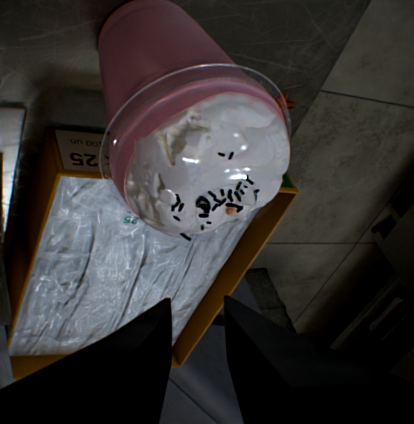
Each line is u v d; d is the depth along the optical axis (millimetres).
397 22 1572
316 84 461
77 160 394
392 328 2315
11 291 490
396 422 99
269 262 2266
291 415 101
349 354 2559
